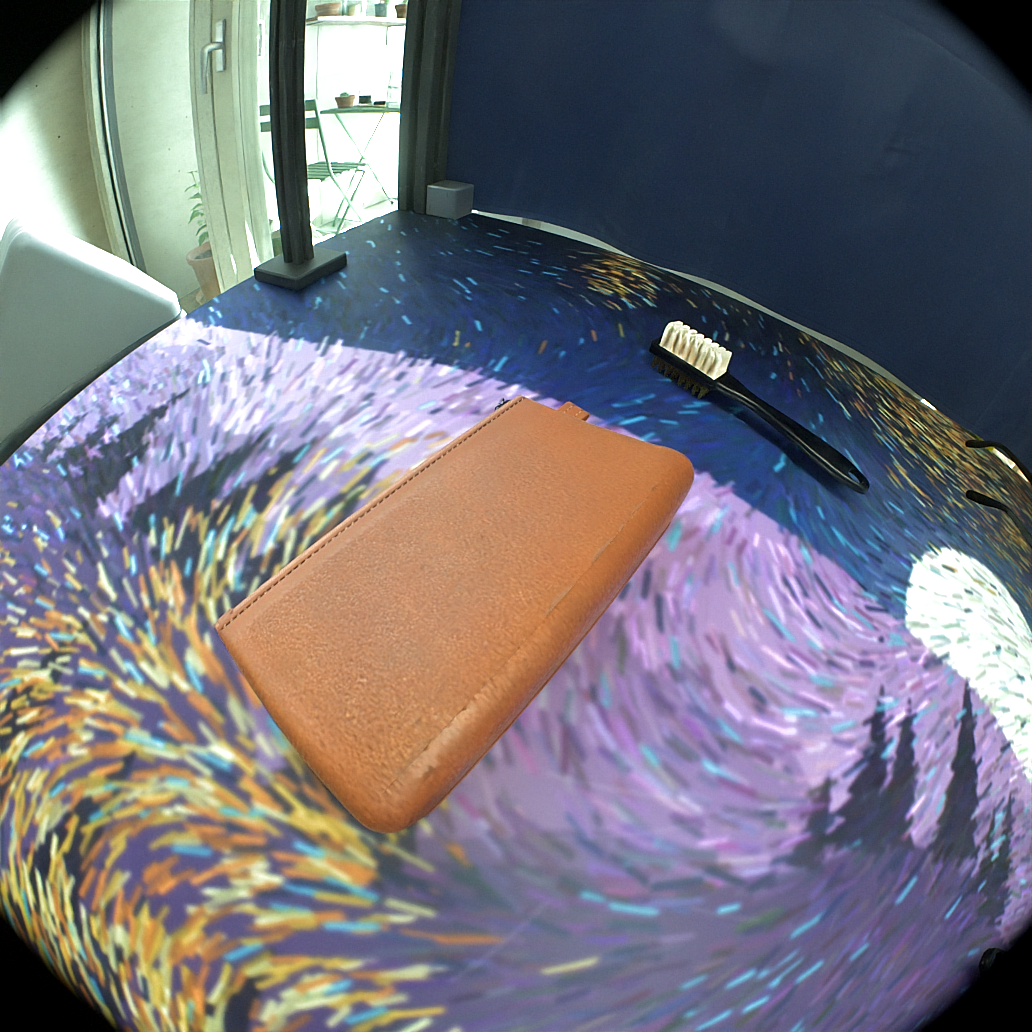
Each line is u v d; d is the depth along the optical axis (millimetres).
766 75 262
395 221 446
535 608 151
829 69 227
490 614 150
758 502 245
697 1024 89
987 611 215
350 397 257
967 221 248
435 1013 91
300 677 138
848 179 291
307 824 127
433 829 134
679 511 233
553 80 354
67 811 100
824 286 376
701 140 330
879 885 118
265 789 132
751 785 151
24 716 116
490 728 130
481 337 308
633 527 177
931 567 232
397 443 239
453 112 404
